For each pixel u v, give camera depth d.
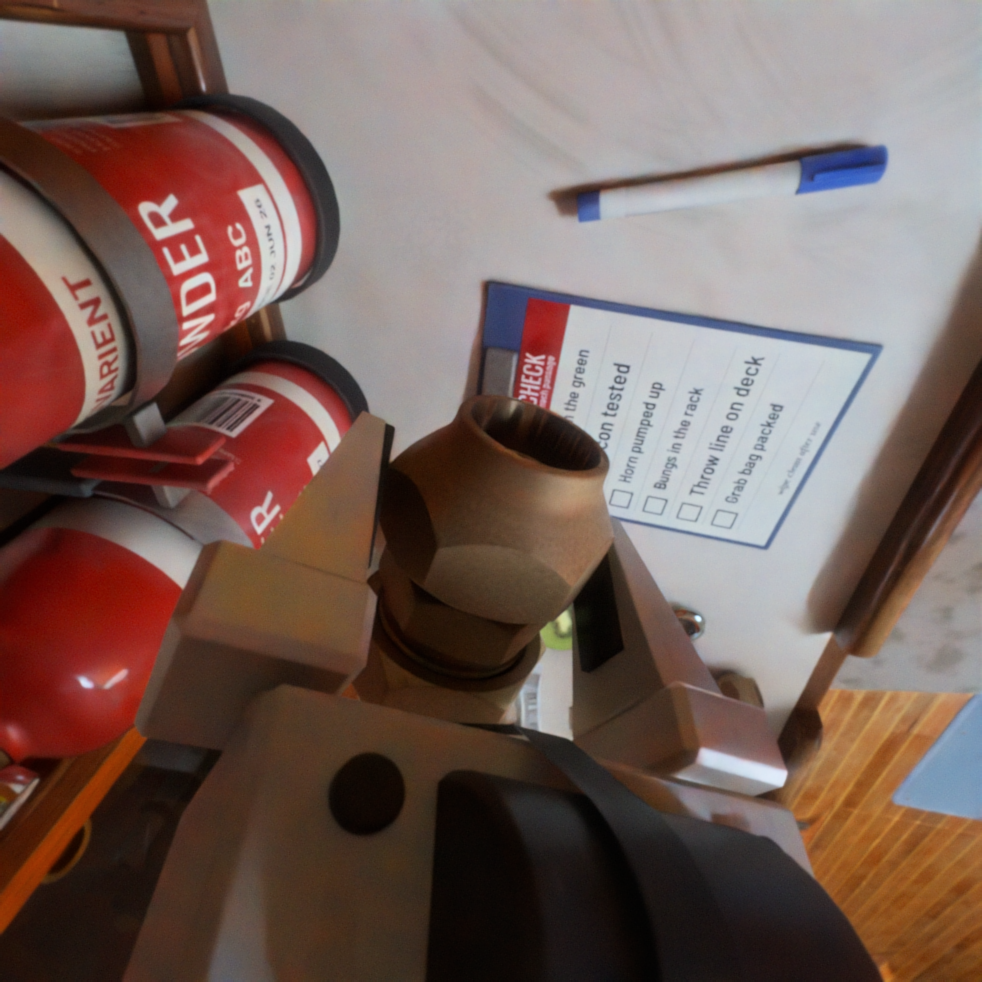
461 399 0.404
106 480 0.245
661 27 0.274
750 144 0.293
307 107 0.318
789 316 0.335
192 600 0.057
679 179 0.298
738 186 0.291
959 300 0.317
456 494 0.088
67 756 0.224
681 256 0.327
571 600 0.102
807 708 0.526
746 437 0.378
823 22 0.264
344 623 0.064
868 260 0.313
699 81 0.282
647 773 0.066
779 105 0.282
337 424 0.362
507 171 0.318
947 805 1.982
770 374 0.352
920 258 0.308
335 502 0.081
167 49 0.294
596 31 0.278
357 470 0.089
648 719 0.088
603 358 0.364
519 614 0.093
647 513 0.428
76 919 0.691
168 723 0.071
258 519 0.285
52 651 0.202
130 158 0.210
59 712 0.205
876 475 0.383
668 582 0.469
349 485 0.085
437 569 0.088
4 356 0.157
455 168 0.321
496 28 0.284
